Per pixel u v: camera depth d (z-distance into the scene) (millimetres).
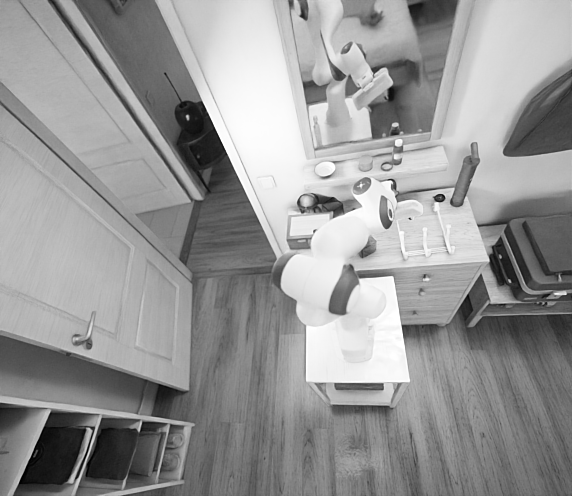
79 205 1592
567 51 1044
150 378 1804
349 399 1792
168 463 1847
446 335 1989
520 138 1222
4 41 1989
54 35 1957
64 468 1209
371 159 1353
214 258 2784
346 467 1750
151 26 2588
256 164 1503
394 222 1513
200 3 969
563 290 1375
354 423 1853
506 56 1057
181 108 2542
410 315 1873
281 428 1931
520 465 1595
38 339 1193
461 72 1102
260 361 2188
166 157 2789
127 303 1754
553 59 1064
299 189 1634
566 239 1388
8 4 1839
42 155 1432
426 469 1666
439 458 1677
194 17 1000
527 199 1616
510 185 1539
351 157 1438
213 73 1143
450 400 1801
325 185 1430
